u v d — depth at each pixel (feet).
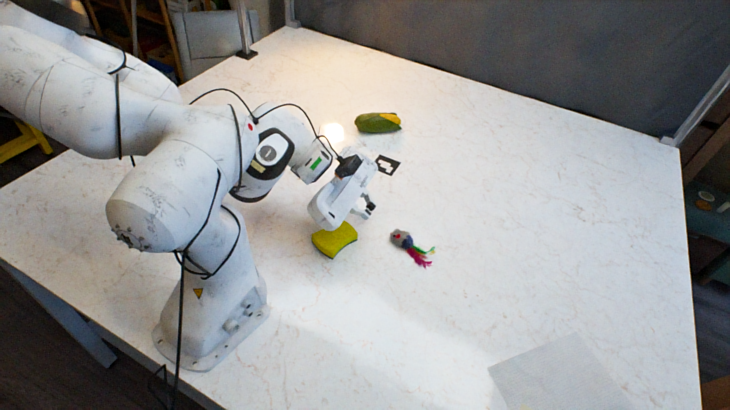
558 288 2.838
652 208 3.490
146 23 10.393
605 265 3.013
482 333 2.556
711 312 5.939
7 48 1.565
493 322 2.616
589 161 3.893
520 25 4.252
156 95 2.225
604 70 4.178
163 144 1.707
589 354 2.508
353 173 2.560
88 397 4.547
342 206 2.690
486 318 2.633
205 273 2.062
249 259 2.307
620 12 3.806
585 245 3.137
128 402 4.541
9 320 5.096
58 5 1.816
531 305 2.725
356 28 5.194
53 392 4.557
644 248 3.159
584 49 4.101
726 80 3.612
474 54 4.641
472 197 3.422
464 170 3.663
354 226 3.101
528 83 4.590
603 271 2.972
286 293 2.654
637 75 4.016
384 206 3.274
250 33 5.598
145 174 1.555
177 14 5.340
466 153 3.841
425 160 3.723
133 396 4.588
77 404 4.490
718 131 4.258
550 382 2.368
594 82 4.296
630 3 3.733
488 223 3.225
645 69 3.946
